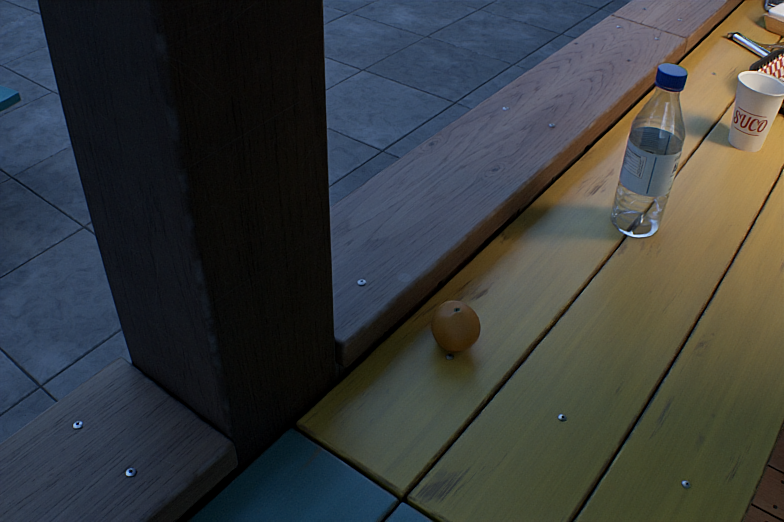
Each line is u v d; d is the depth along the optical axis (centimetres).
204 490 60.9
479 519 61.9
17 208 257.5
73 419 62.9
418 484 64.7
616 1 423.3
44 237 244.8
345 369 76.9
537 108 106.8
